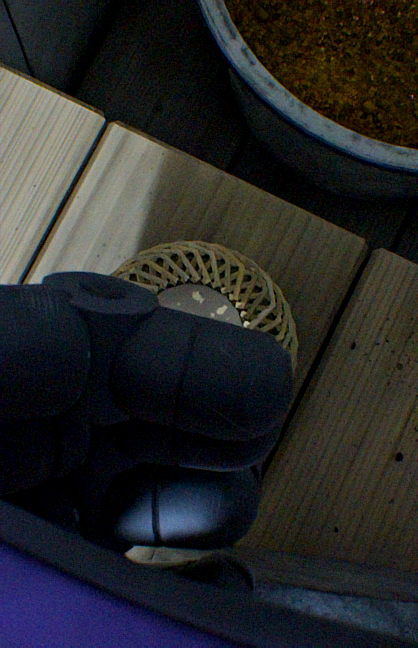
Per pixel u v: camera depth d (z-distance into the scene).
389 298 0.371
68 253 0.370
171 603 0.068
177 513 0.202
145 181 0.375
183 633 0.064
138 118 0.745
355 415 0.364
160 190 0.375
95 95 0.746
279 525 0.357
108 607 0.066
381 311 0.370
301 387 0.391
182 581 0.073
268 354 0.157
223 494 0.202
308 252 0.373
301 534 0.357
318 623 0.068
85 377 0.152
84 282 0.163
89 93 0.747
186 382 0.154
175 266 0.302
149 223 0.373
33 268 0.371
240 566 0.222
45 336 0.146
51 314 0.148
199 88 0.749
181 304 0.296
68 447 0.180
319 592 0.238
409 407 0.365
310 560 0.317
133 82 0.749
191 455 0.185
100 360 0.155
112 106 0.745
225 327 0.159
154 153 0.377
